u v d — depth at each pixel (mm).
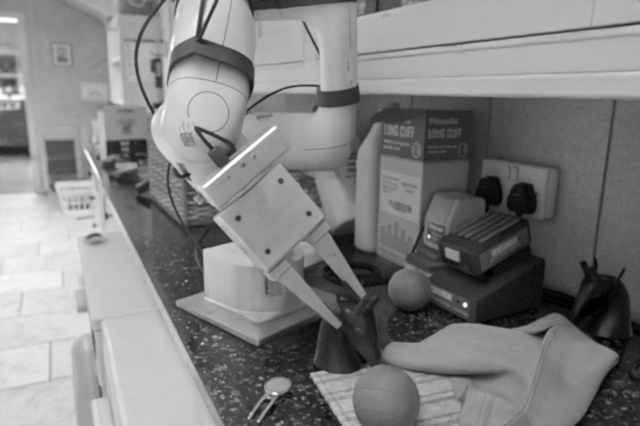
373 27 741
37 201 5839
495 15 538
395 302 785
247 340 687
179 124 473
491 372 575
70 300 3115
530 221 926
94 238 1309
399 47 690
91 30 6229
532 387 519
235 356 651
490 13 544
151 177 1575
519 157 935
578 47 456
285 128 699
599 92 435
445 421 522
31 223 4881
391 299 794
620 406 559
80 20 6157
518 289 777
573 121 831
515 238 773
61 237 4437
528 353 625
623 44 420
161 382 691
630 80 410
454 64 598
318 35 650
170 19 1985
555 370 582
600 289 704
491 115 987
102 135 2411
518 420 484
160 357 756
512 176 907
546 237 898
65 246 4185
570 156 842
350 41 648
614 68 429
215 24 487
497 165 939
